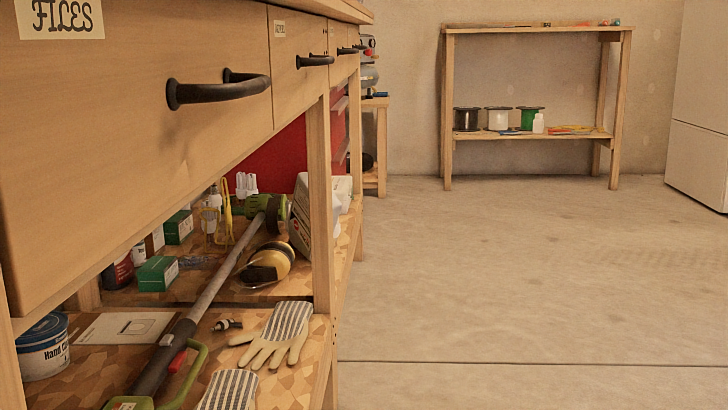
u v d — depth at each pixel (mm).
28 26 240
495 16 3541
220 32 497
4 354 229
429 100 3688
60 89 263
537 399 1449
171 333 1089
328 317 1281
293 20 836
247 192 2083
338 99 2797
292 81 827
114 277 1424
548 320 1846
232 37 532
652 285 2088
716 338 1721
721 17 2843
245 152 624
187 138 420
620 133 3268
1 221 227
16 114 233
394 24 3584
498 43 3580
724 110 2817
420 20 3570
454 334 1770
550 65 3596
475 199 3215
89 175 287
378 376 1559
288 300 1397
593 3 3493
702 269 2221
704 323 1811
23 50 237
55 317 1111
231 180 2485
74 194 274
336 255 1644
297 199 1562
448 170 3373
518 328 1799
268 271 1399
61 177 264
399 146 3772
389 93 3691
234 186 2491
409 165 3800
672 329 1778
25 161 238
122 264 1436
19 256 235
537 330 1785
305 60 860
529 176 3712
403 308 1944
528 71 3612
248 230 1652
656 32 3515
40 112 248
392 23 3584
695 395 1454
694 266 2250
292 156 2444
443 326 1820
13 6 231
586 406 1419
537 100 3652
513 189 3408
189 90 387
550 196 3249
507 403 1435
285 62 777
